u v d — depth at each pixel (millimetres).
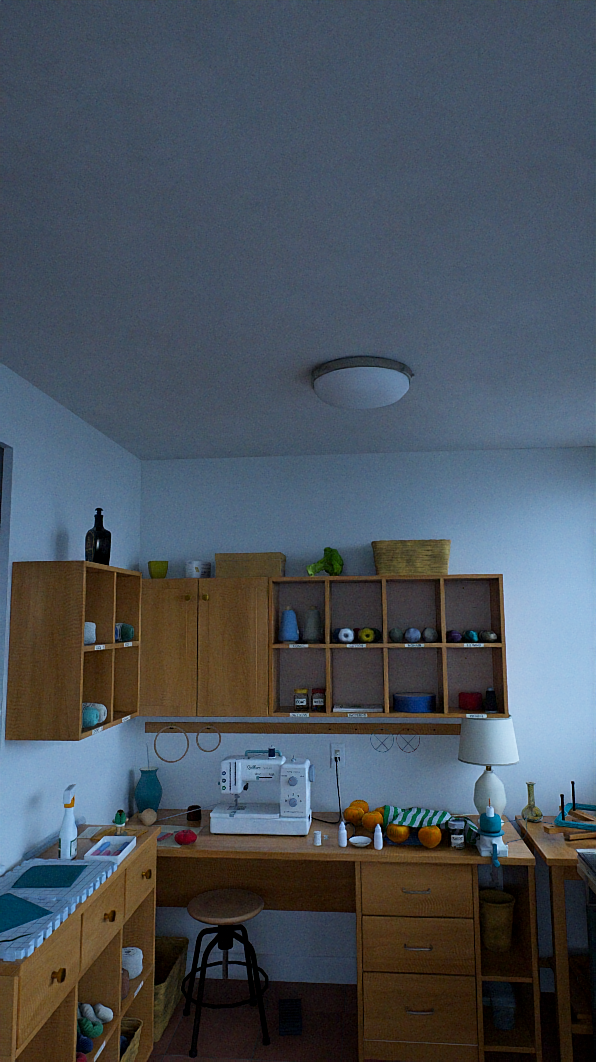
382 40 972
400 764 3202
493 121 1132
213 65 1013
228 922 2674
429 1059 2549
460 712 2999
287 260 1564
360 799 3201
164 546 3433
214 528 3419
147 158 1215
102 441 2988
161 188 1300
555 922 2539
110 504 3067
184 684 3068
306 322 1891
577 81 1049
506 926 2729
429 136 1166
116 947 2224
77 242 1483
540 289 1712
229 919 2678
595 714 3147
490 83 1051
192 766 3292
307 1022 2805
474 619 3240
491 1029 2617
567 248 1523
